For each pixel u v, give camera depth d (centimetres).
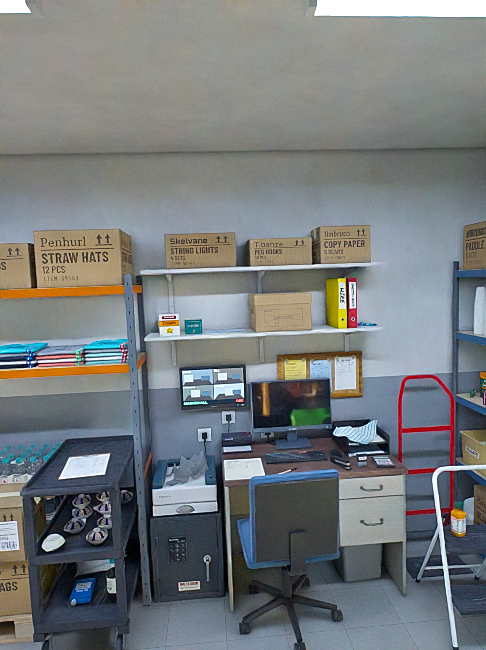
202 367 288.5
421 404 308.9
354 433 277.1
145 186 281.7
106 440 281.0
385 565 283.5
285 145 275.1
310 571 284.1
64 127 231.0
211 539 260.3
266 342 296.5
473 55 171.5
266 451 283.6
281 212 289.9
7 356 243.9
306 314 268.0
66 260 240.5
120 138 251.1
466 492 317.3
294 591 250.9
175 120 227.0
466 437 297.4
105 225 281.8
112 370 245.4
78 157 277.0
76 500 264.5
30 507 212.0
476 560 288.9
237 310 293.1
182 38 152.3
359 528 251.1
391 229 296.6
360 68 178.6
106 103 203.2
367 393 305.1
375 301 300.0
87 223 280.9
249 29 148.4
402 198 295.4
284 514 212.5
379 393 305.8
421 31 153.5
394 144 281.4
